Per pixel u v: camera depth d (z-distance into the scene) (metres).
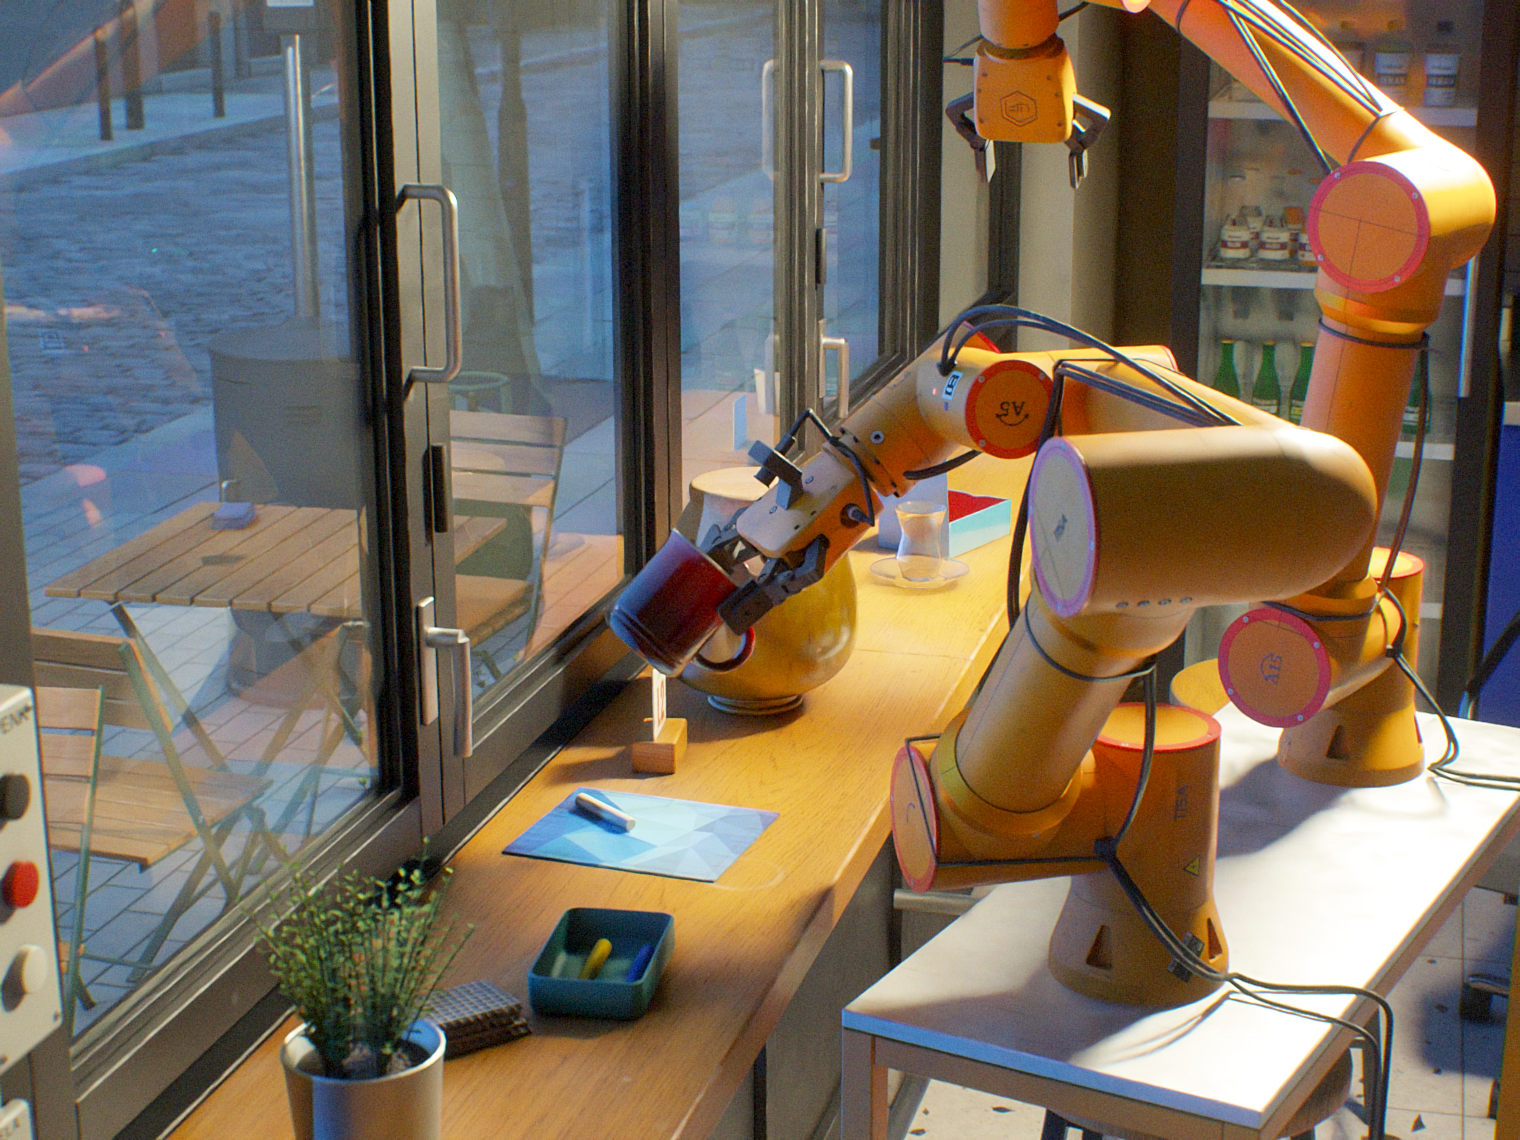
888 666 2.538
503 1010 1.714
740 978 1.821
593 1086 1.657
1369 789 2.456
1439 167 2.210
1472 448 4.664
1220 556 1.585
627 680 2.496
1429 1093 3.883
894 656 2.570
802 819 2.128
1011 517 3.122
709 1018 1.757
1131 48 5.248
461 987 1.749
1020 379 1.960
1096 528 1.557
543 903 1.954
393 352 1.890
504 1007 1.715
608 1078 1.669
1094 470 1.569
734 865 2.029
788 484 2.053
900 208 3.686
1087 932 2.006
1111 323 5.336
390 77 1.833
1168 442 1.599
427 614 1.961
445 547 2.001
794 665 2.325
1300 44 2.355
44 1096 1.445
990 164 2.623
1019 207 4.663
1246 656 2.351
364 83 1.826
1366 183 2.175
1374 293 2.198
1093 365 1.994
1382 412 2.250
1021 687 1.759
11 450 1.367
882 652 2.589
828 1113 3.627
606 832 2.093
